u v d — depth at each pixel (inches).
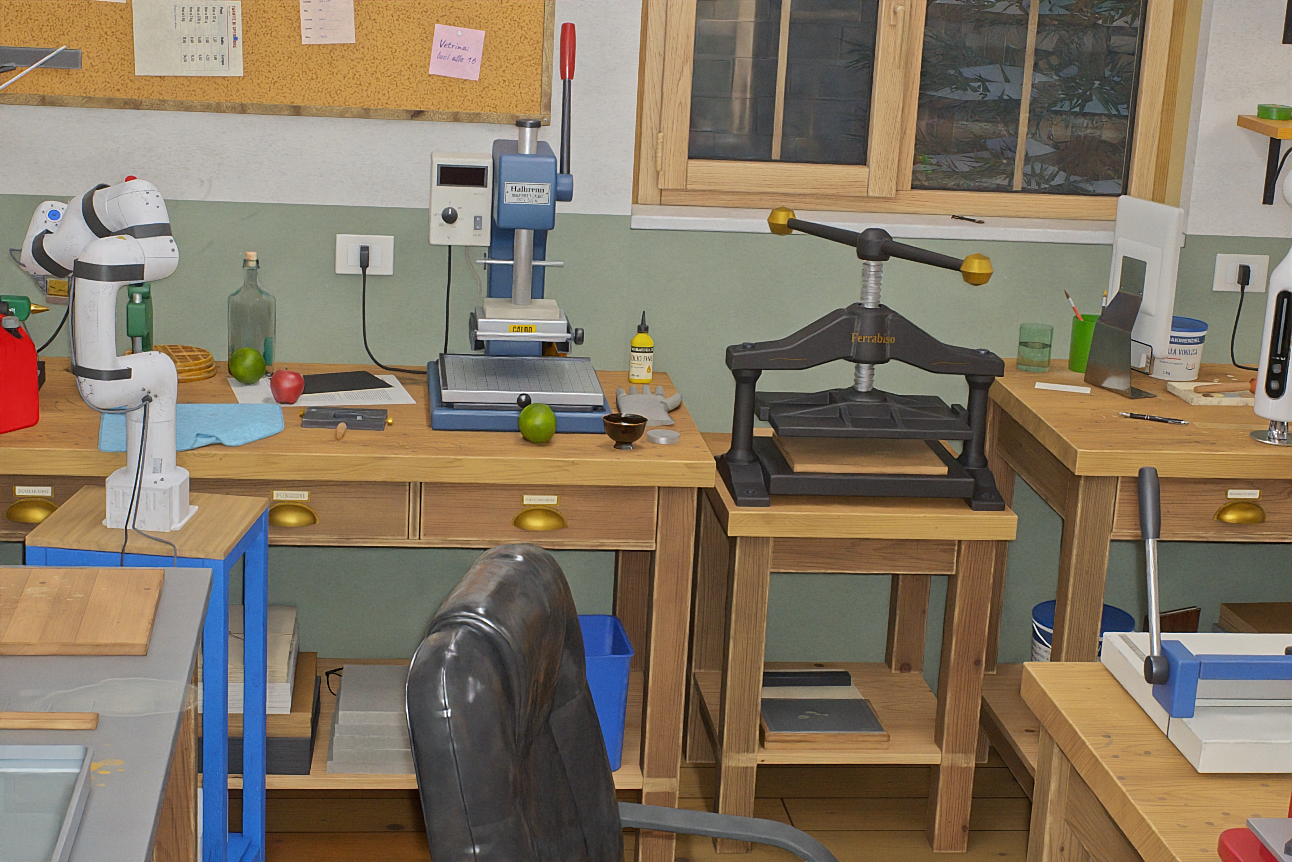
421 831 171.26
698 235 179.49
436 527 155.95
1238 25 180.45
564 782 105.69
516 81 174.08
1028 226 183.92
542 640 99.72
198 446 151.23
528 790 101.04
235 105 171.70
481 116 174.21
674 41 180.07
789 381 183.58
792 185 184.31
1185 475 157.92
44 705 102.77
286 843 167.94
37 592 115.99
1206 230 184.61
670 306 180.72
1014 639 192.02
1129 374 172.10
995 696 183.12
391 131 174.36
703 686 181.74
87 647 109.17
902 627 186.24
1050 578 190.96
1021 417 170.15
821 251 181.07
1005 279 183.58
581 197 177.53
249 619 151.12
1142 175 188.66
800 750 169.69
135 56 169.96
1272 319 159.14
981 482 167.74
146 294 162.59
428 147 175.03
